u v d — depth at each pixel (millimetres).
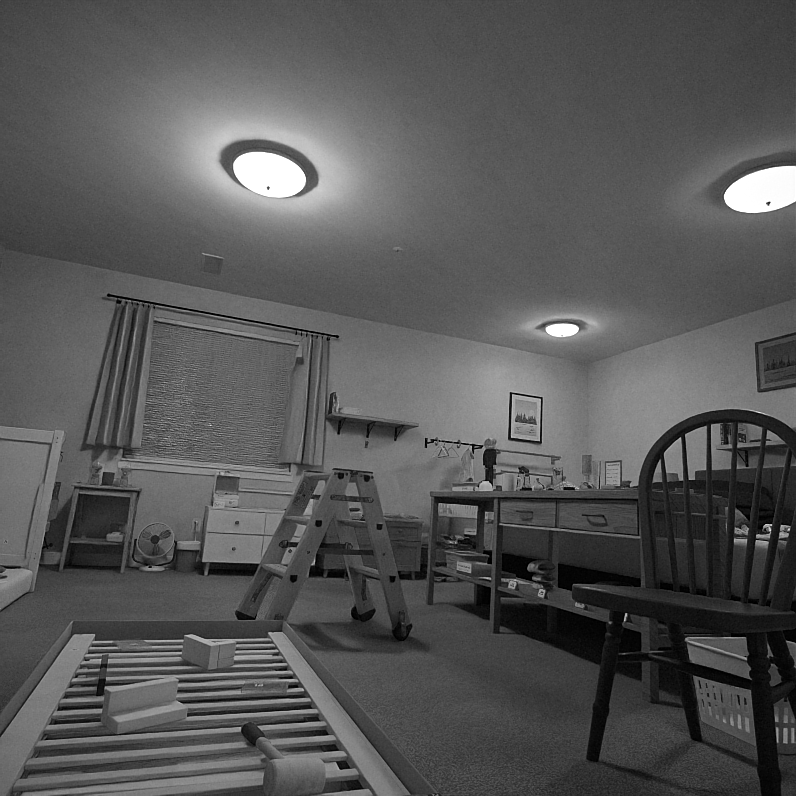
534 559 3424
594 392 6391
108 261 4613
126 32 2289
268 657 1849
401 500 5437
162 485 4674
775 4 1968
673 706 1937
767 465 4397
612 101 2474
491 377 6040
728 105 2449
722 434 4622
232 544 4351
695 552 2446
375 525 2669
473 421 5872
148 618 2703
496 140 2785
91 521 4443
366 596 3014
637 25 2089
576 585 1429
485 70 2352
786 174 2799
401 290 4781
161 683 1320
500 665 2309
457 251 3995
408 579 4943
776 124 2541
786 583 1345
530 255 3976
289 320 5305
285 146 2951
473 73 2373
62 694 1381
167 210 3710
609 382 6185
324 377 5272
